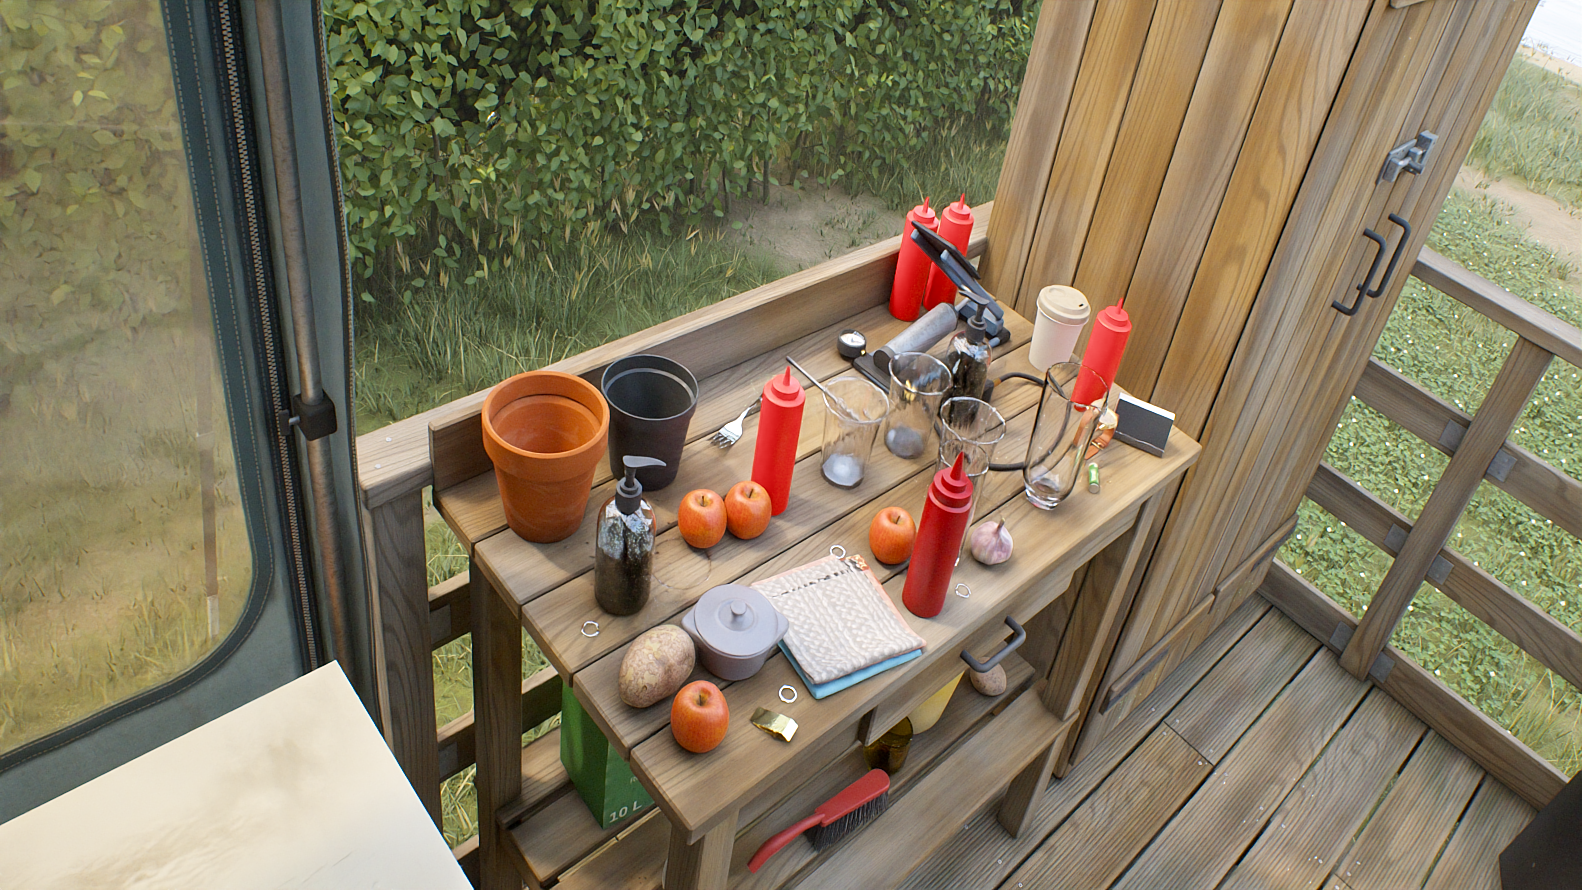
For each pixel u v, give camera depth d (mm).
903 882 2104
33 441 3119
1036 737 1987
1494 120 7823
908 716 1899
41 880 968
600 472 1466
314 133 1034
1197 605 2378
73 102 2824
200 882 992
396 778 1105
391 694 1524
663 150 4372
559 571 1323
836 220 5193
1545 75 9825
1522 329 2225
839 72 5733
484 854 1797
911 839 1787
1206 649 2714
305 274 1113
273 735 1116
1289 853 2299
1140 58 1743
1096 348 1671
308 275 1118
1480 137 7979
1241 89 1629
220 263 1088
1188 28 1665
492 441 1261
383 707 1563
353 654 1411
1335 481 2650
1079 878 2174
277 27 979
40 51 2755
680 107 4298
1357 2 1476
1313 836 2342
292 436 1240
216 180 1047
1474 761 2583
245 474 1226
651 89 4314
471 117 4020
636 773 1158
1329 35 1515
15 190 2815
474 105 3991
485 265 3536
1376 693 2697
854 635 1308
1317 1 1514
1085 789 2338
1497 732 2516
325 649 1428
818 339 1790
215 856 1012
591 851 1691
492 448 1267
